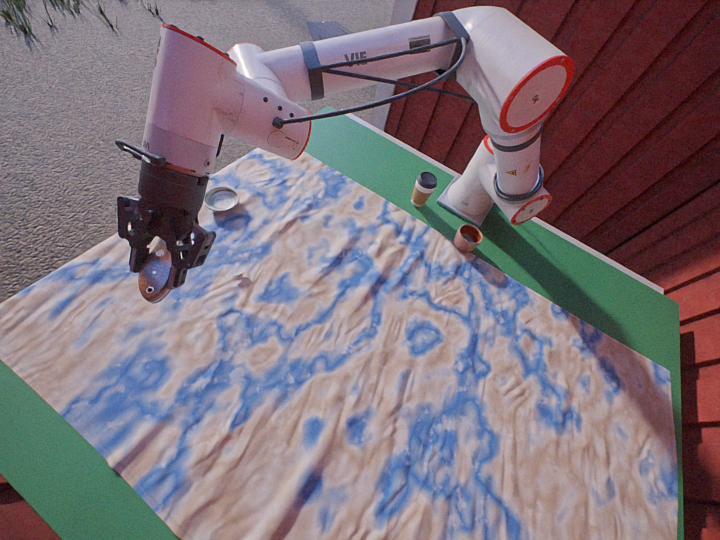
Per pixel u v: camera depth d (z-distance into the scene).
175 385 0.589
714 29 1.056
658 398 0.764
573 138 1.507
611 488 0.632
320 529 0.514
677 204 1.442
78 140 1.912
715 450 0.716
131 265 0.420
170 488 0.506
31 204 1.619
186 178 0.363
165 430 0.548
